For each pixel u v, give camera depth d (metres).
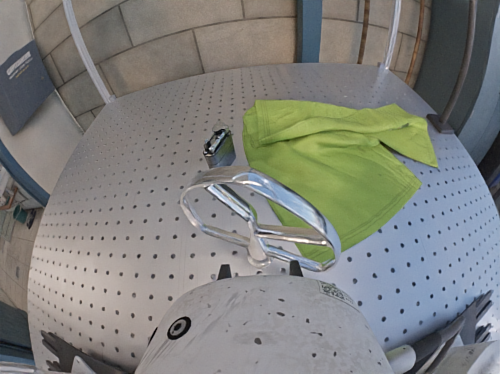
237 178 0.084
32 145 0.573
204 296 0.051
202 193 0.261
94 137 0.400
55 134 0.742
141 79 0.800
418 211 0.206
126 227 0.240
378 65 0.477
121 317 0.168
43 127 0.642
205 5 0.564
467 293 0.119
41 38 0.372
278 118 0.312
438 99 0.678
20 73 0.302
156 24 0.595
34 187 0.593
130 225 0.242
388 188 0.231
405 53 0.688
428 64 0.656
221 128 0.243
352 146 0.278
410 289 0.155
